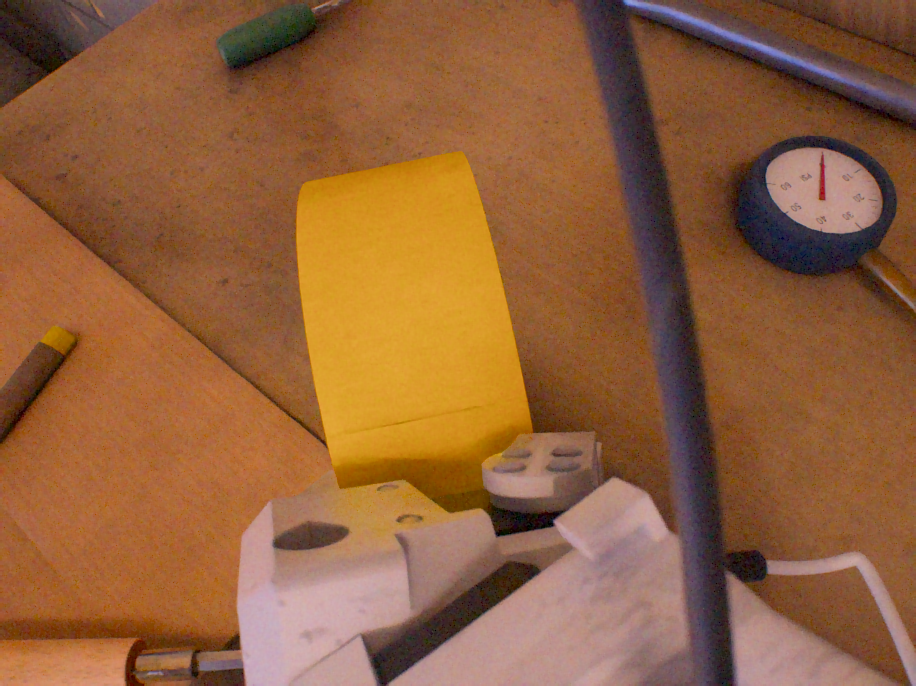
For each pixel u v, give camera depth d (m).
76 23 1.426
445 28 0.424
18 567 0.271
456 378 0.161
